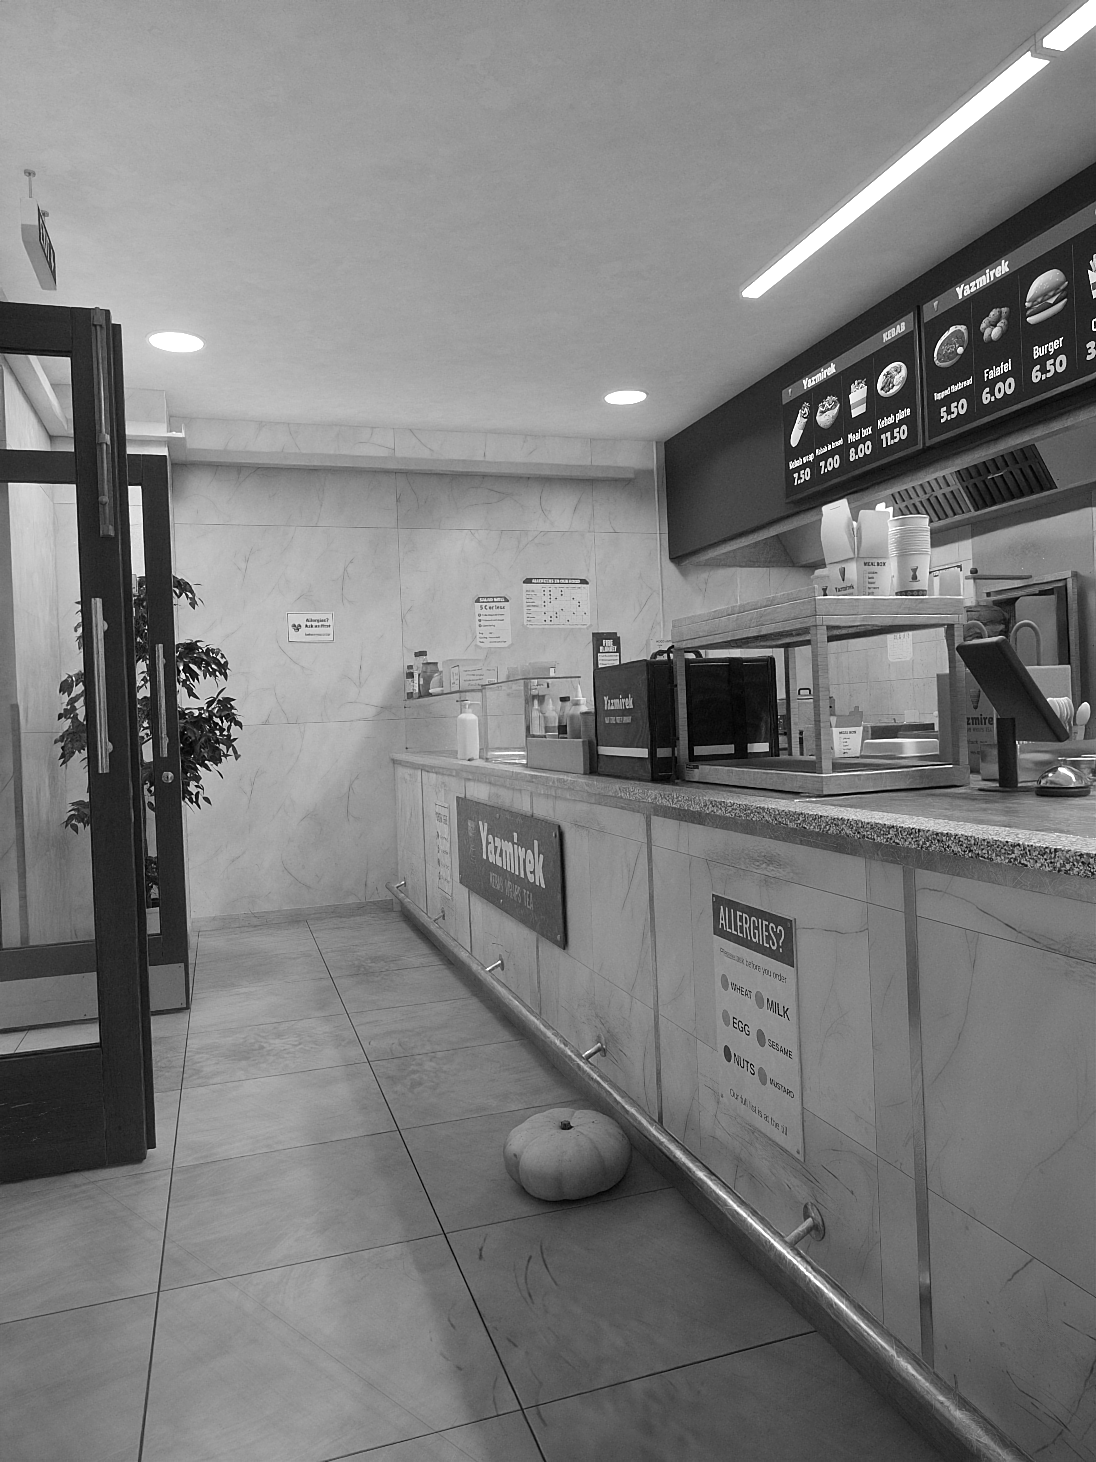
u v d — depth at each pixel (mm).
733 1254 1939
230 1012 3736
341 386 4896
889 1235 1478
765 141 2926
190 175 2982
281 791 5417
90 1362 1686
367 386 4911
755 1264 1885
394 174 3021
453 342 4385
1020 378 3360
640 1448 1438
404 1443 1467
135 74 2514
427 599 5677
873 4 2370
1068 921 1139
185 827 5098
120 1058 2442
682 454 5912
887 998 1460
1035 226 3344
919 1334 1421
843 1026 1568
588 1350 1665
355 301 3918
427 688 5076
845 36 2480
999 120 2868
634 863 2347
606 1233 2037
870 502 5452
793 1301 1760
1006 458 4519
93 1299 1874
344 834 5520
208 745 4130
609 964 2529
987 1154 1278
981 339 3522
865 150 2995
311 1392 1588
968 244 3640
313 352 4435
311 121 2740
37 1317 1824
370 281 3746
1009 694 1830
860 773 1874
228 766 5333
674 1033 2172
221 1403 1571
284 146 2852
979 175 3165
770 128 2861
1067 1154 1154
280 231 3341
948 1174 1350
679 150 2955
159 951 3734
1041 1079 1187
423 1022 3515
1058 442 4244
